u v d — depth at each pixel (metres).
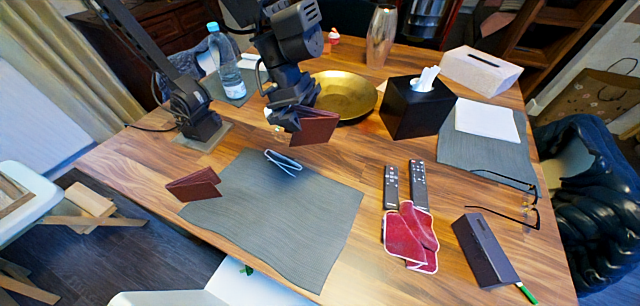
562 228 0.585
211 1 1.737
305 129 0.434
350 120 0.786
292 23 0.283
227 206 0.560
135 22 0.483
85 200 1.135
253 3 0.283
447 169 0.638
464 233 0.476
